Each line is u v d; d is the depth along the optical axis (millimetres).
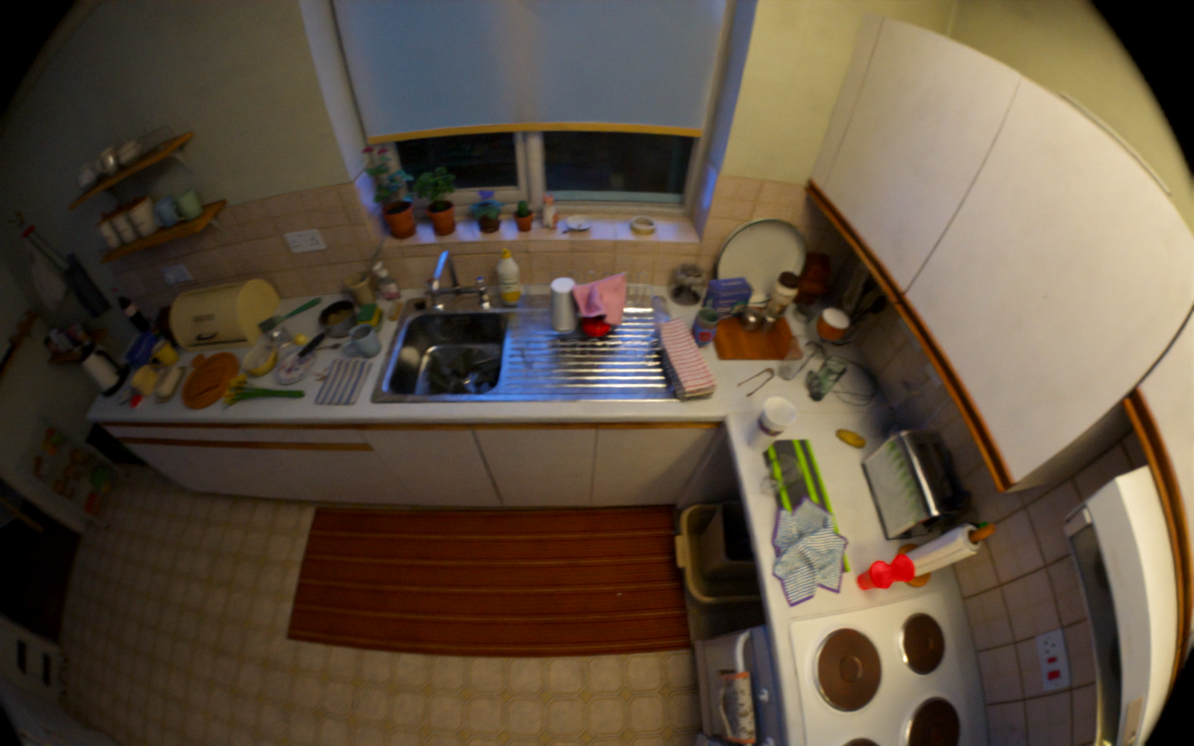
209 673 1342
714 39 918
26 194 647
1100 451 448
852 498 1015
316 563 1717
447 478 1541
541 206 1421
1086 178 293
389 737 1320
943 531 939
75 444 1536
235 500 1873
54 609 1238
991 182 502
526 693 1463
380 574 1713
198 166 951
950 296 659
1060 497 569
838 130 942
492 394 1195
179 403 1153
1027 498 666
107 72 523
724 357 1288
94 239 1023
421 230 1383
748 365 1287
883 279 874
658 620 1639
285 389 1196
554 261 1417
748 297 1328
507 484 1593
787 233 1298
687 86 1043
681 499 1719
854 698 705
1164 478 208
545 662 1538
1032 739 452
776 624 834
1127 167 197
